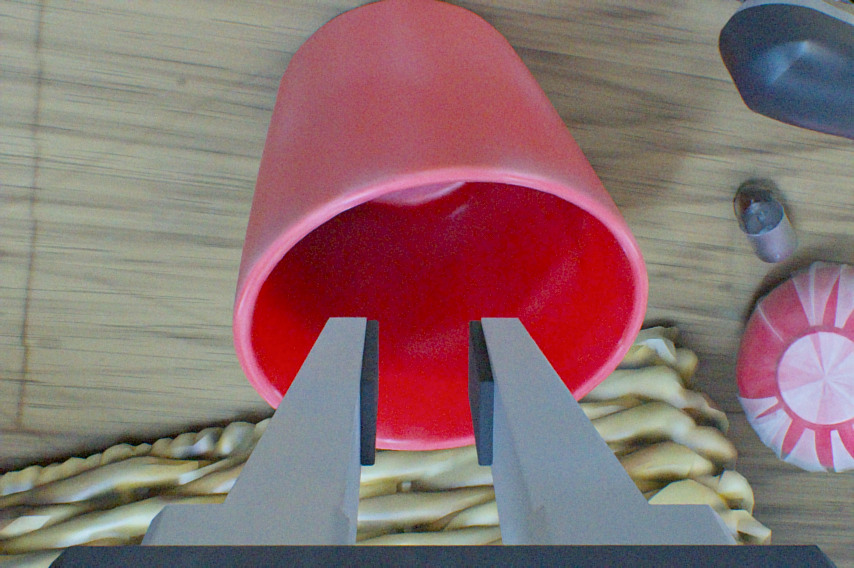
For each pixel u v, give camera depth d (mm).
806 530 623
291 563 102
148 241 435
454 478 464
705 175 450
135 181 416
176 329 466
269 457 144
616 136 432
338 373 179
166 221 430
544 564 102
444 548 105
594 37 403
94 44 379
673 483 444
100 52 381
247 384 492
